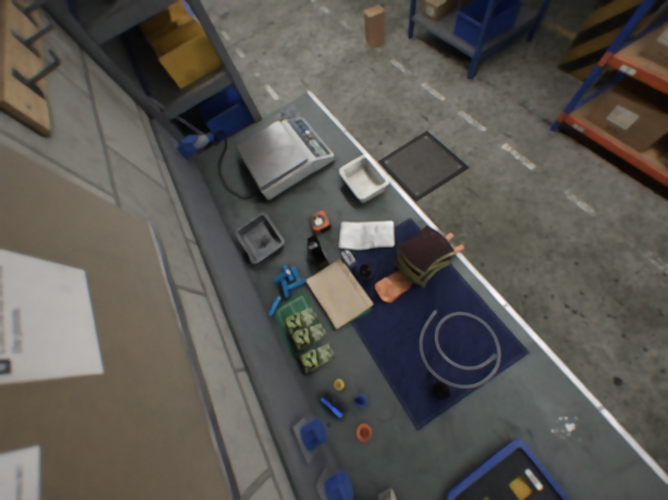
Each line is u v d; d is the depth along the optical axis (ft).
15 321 0.795
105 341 1.025
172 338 1.373
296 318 2.697
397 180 6.749
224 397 1.559
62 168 1.440
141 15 2.782
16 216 0.992
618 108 5.273
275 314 2.923
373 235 2.929
